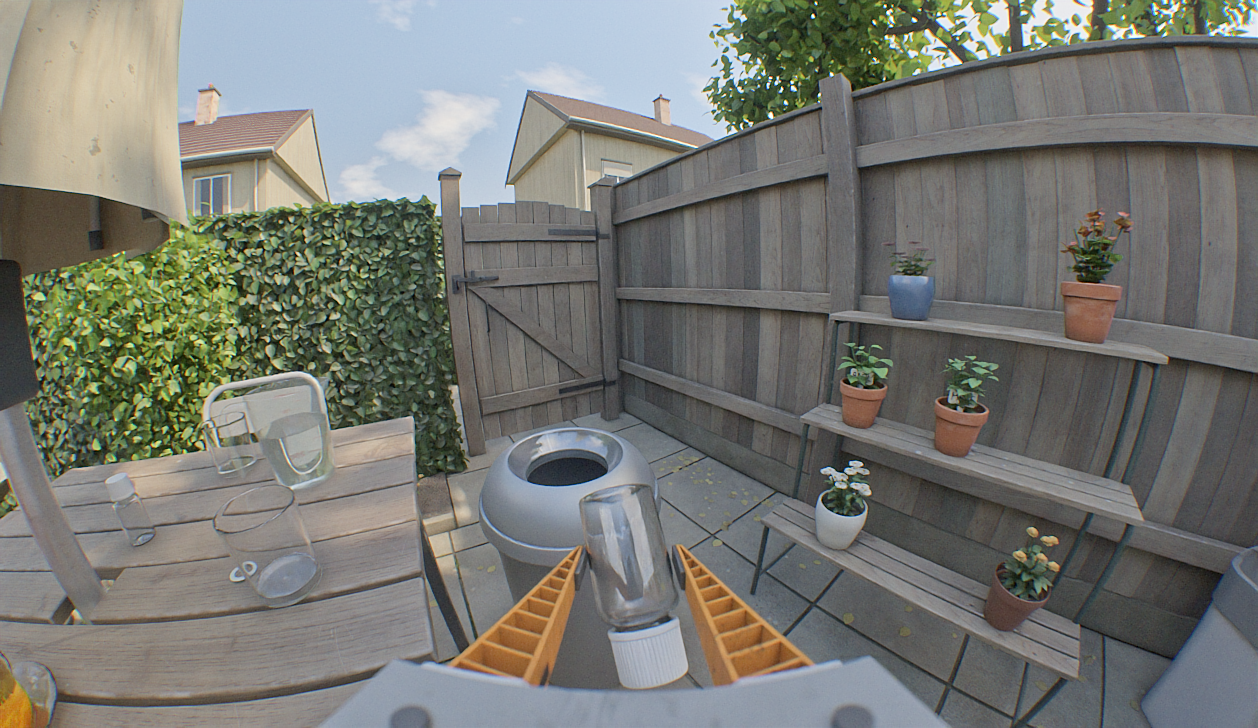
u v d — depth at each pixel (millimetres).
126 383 565
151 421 634
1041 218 532
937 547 829
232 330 1056
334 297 1296
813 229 1170
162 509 253
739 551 1113
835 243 1028
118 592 118
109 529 179
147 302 593
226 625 154
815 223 1158
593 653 604
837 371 1085
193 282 788
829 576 921
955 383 579
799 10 3078
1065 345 397
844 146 925
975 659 469
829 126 949
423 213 1466
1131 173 292
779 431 1428
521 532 529
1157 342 285
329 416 1347
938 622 625
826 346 1199
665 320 2031
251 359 1129
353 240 1325
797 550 1069
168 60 142
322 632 183
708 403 1800
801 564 999
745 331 1536
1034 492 383
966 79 598
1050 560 501
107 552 148
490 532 562
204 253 951
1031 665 363
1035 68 423
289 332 1210
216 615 162
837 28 2951
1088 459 452
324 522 317
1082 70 316
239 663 129
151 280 605
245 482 366
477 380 1901
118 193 115
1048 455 553
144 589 140
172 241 733
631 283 2282
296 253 1223
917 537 896
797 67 3921
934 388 861
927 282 679
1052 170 476
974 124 624
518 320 1963
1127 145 281
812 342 1246
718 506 1392
